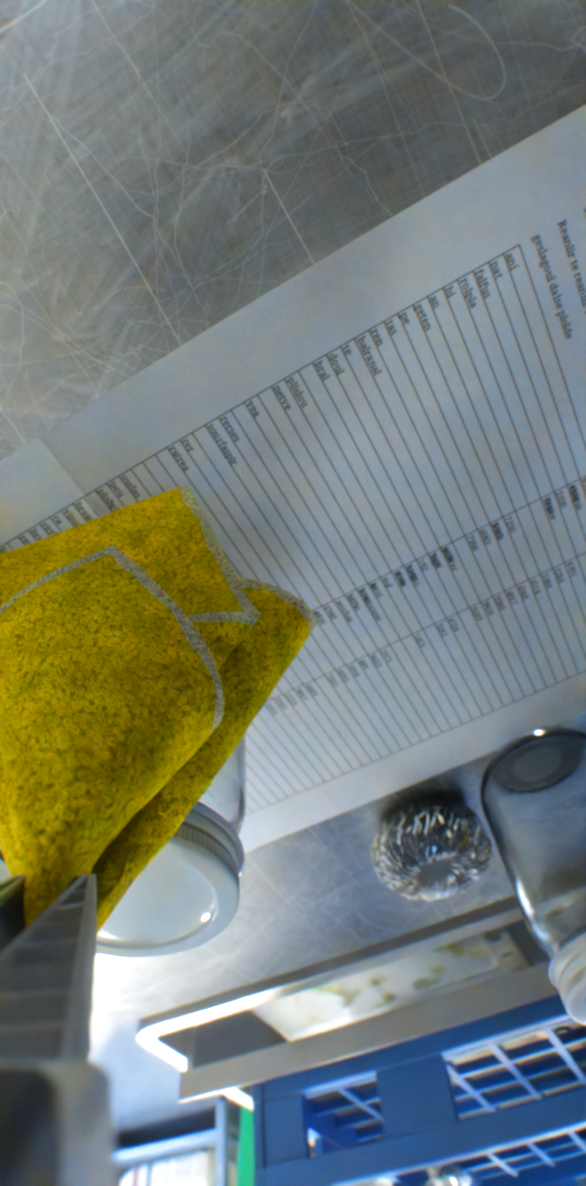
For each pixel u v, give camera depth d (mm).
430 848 362
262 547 290
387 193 219
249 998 549
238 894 208
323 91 202
